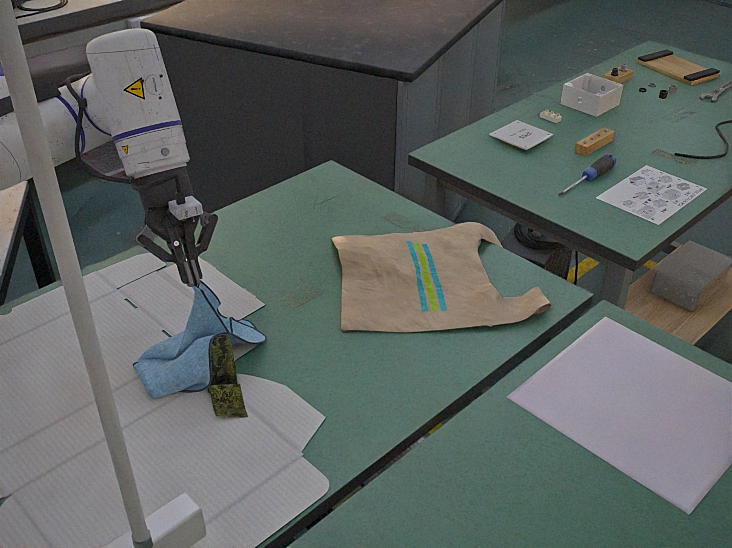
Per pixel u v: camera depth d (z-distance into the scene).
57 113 1.123
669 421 1.168
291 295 1.406
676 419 1.172
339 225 1.593
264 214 1.624
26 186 1.742
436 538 1.004
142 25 2.364
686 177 1.764
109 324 1.333
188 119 2.488
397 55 2.156
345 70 2.141
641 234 1.575
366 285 1.422
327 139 2.293
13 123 1.080
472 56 2.575
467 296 1.391
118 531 1.005
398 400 1.200
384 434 1.145
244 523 1.017
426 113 2.319
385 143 2.212
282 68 2.227
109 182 3.282
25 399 1.191
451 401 1.199
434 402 1.197
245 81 2.309
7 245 1.552
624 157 1.837
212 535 1.002
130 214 3.083
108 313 1.357
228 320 1.312
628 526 1.021
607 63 2.306
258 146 2.422
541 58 4.442
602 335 1.323
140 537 0.786
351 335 1.320
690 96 2.121
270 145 2.399
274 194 1.689
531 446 1.129
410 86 2.143
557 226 1.610
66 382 1.221
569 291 1.423
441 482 1.076
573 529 1.017
